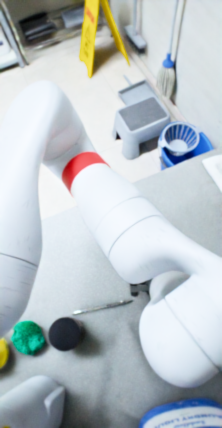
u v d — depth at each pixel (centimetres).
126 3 177.4
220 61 114.4
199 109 149.8
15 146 28.9
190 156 164.0
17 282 25.1
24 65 216.6
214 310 17.3
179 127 150.6
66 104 32.4
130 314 51.1
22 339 47.7
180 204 59.4
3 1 170.7
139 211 23.0
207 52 120.1
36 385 41.1
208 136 152.6
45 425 35.9
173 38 142.0
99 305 52.2
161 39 154.8
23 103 31.5
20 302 25.4
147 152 172.2
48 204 162.6
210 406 40.1
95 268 55.1
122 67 205.6
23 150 28.5
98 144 177.6
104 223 23.6
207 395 44.4
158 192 61.0
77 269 55.3
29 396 36.3
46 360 48.8
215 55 115.7
